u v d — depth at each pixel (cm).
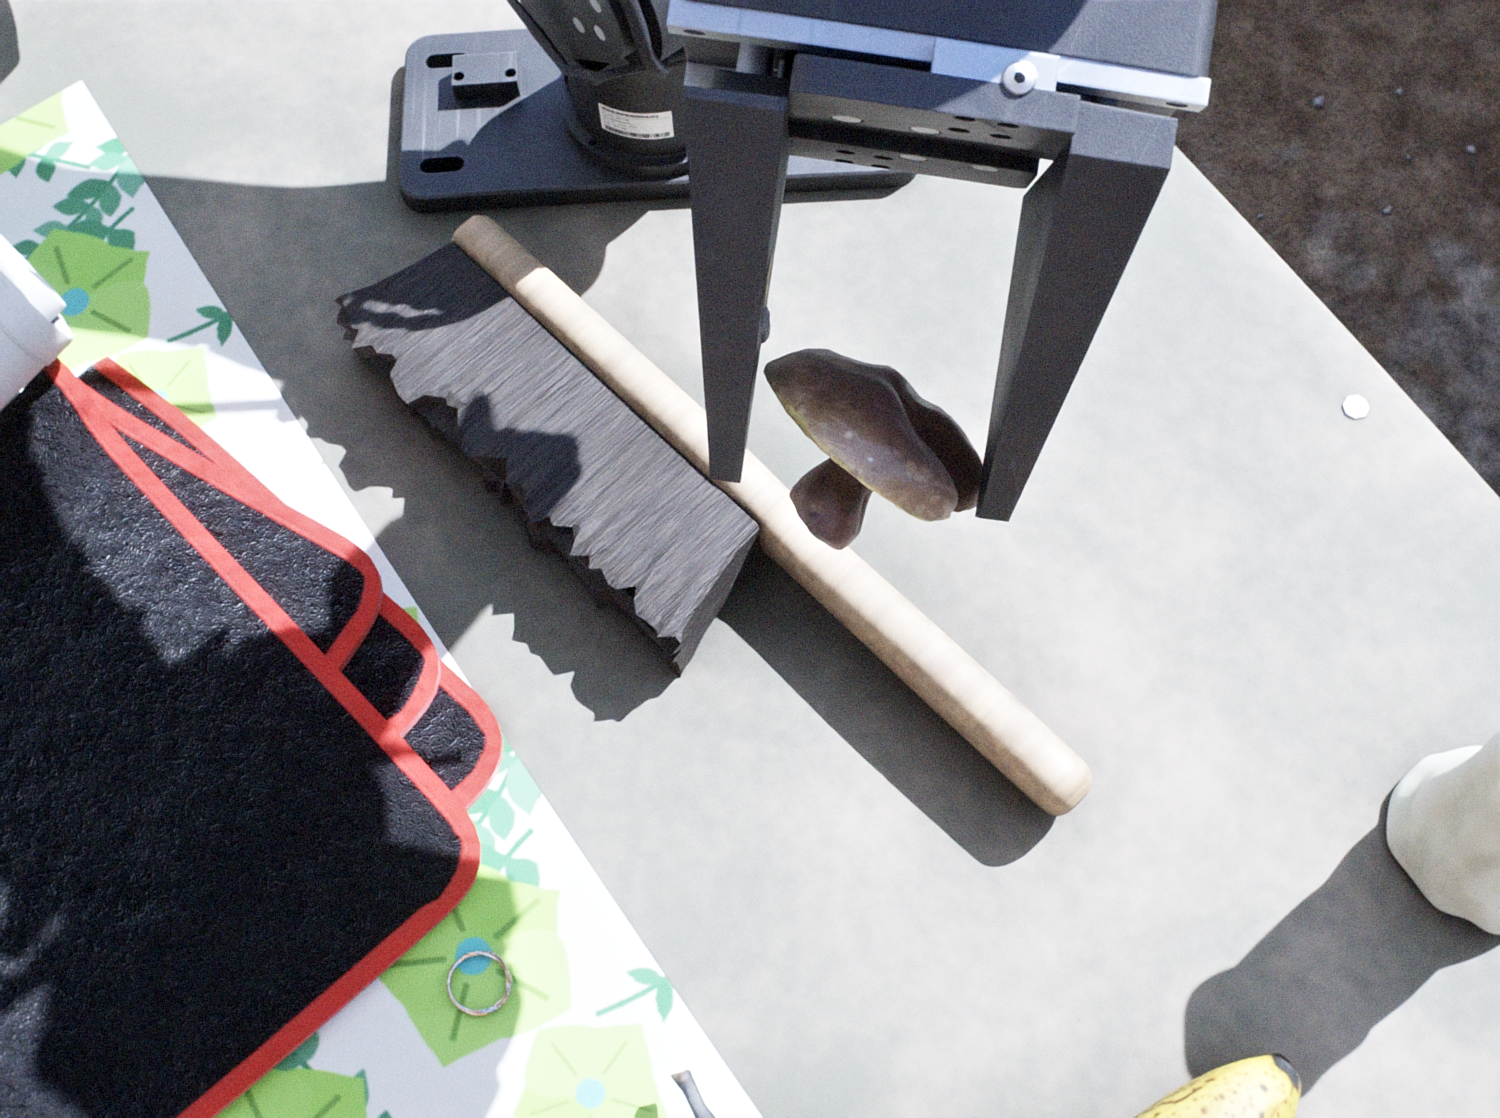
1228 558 61.9
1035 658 60.6
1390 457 63.3
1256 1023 55.9
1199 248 66.6
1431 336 175.7
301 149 68.9
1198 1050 55.6
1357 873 57.7
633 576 58.4
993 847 58.2
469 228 63.0
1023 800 58.8
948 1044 55.8
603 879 58.0
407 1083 55.5
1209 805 58.6
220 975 55.8
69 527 61.1
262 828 57.1
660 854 58.3
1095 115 34.0
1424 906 57.2
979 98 33.5
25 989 54.9
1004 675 60.4
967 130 35.1
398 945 56.6
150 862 56.6
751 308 37.4
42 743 58.1
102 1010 54.8
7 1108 53.7
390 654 60.0
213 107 69.8
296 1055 55.8
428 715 59.6
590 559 58.7
